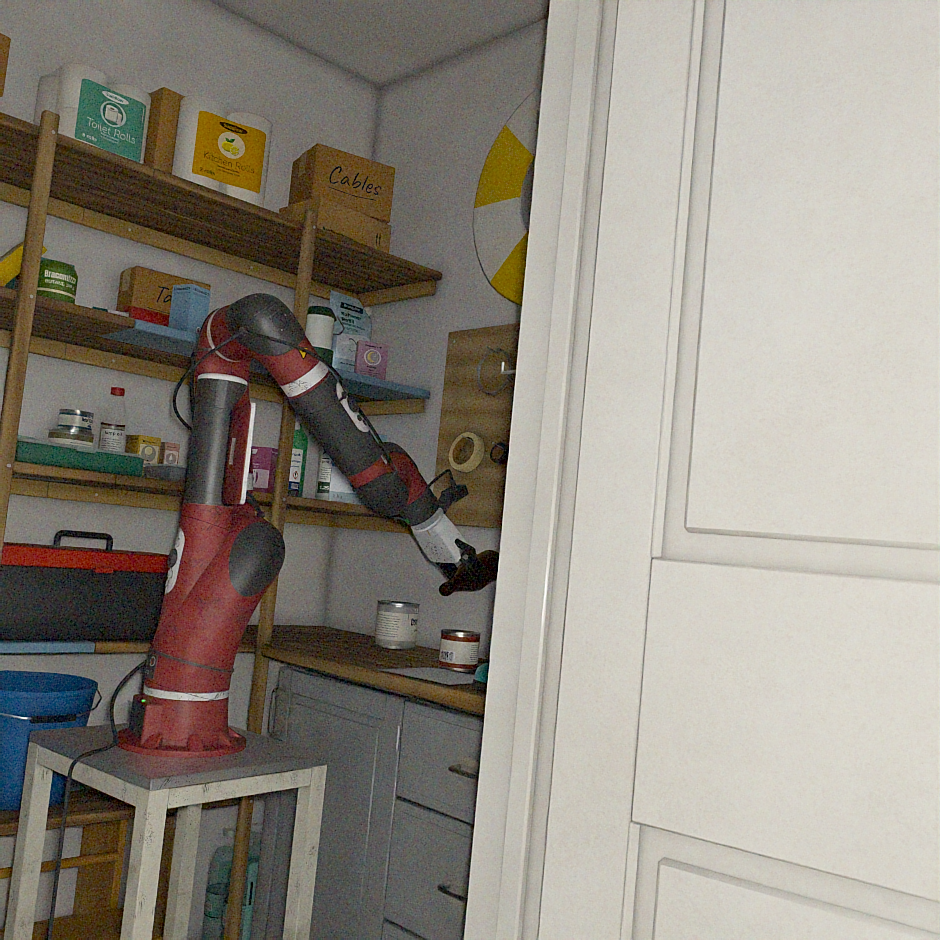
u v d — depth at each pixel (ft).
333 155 8.706
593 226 3.950
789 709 3.119
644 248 3.616
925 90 3.129
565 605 3.810
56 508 7.833
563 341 3.930
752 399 3.334
